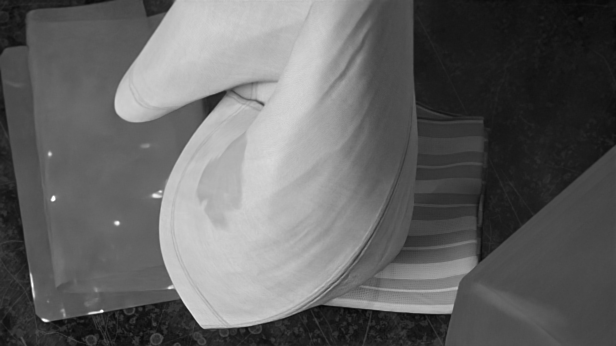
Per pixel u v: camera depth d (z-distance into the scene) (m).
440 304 0.661
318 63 0.366
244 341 0.662
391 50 0.399
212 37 0.437
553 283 0.078
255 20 0.423
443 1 0.720
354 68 0.378
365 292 0.661
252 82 0.511
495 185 0.692
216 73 0.456
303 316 0.667
